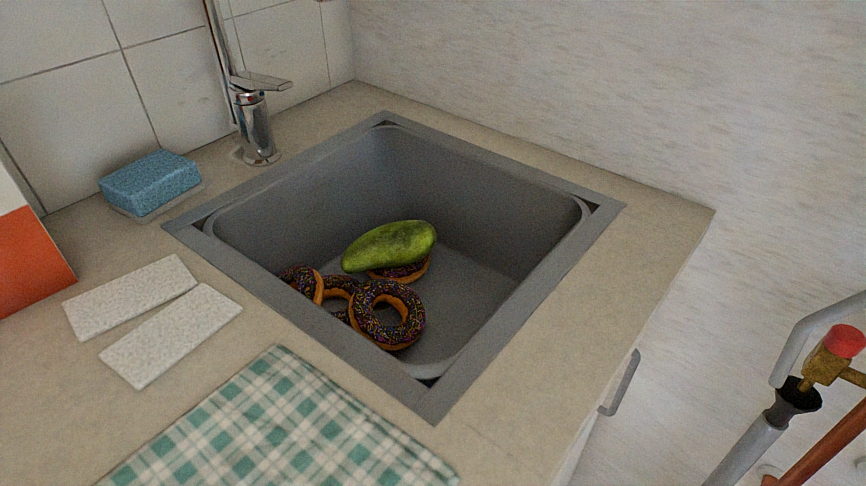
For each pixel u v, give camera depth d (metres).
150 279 0.508
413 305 0.684
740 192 0.588
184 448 0.377
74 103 0.566
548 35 0.632
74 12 0.531
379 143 0.770
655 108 0.597
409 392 0.418
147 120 0.638
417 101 0.830
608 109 0.634
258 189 0.633
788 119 0.520
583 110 0.656
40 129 0.551
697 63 0.545
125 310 0.477
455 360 0.443
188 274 0.514
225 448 0.377
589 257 0.549
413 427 0.398
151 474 0.362
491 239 0.752
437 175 0.755
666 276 0.528
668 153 0.616
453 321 0.709
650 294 0.508
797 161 0.535
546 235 0.683
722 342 0.710
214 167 0.674
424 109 0.806
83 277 0.517
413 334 0.660
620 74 0.602
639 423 0.907
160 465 0.367
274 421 0.394
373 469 0.365
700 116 0.571
